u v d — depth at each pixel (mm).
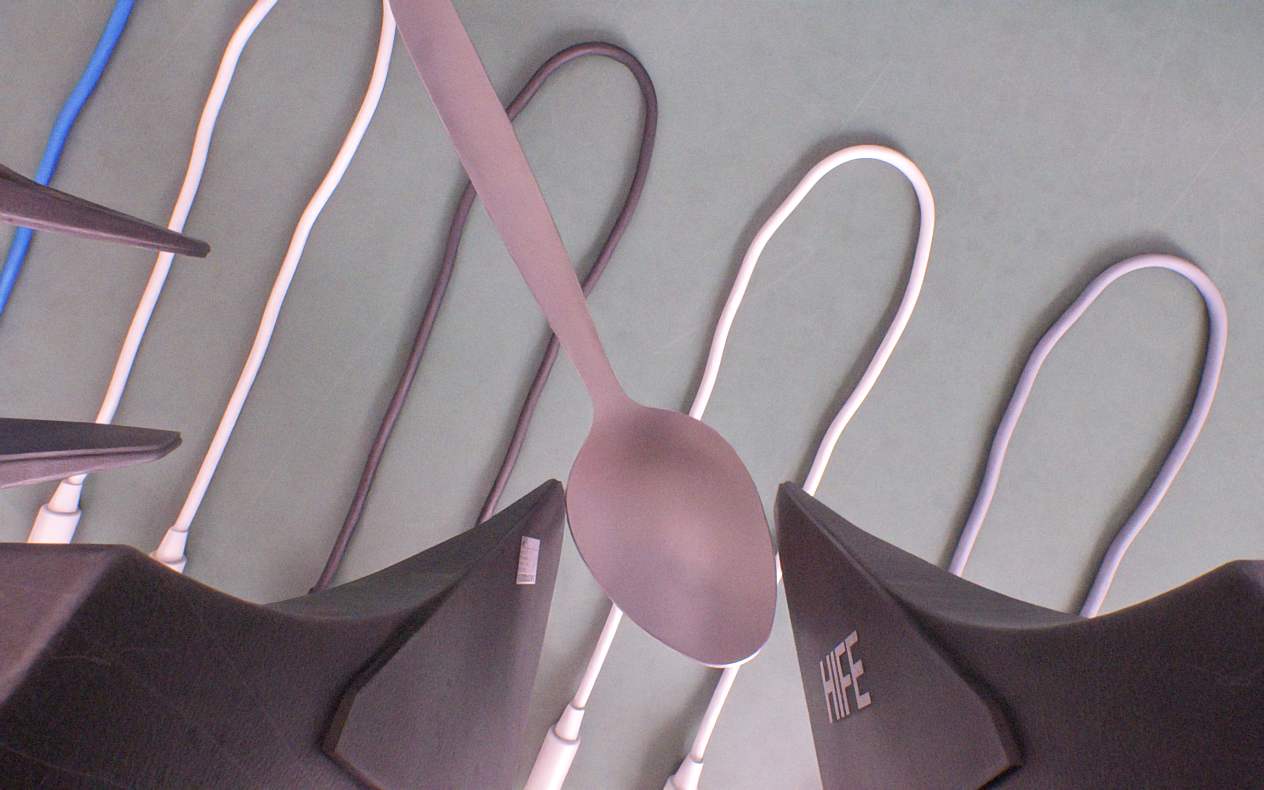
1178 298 206
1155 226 206
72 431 118
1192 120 205
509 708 107
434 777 75
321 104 224
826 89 212
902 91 211
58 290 232
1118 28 206
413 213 222
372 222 223
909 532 212
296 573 227
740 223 215
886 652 78
